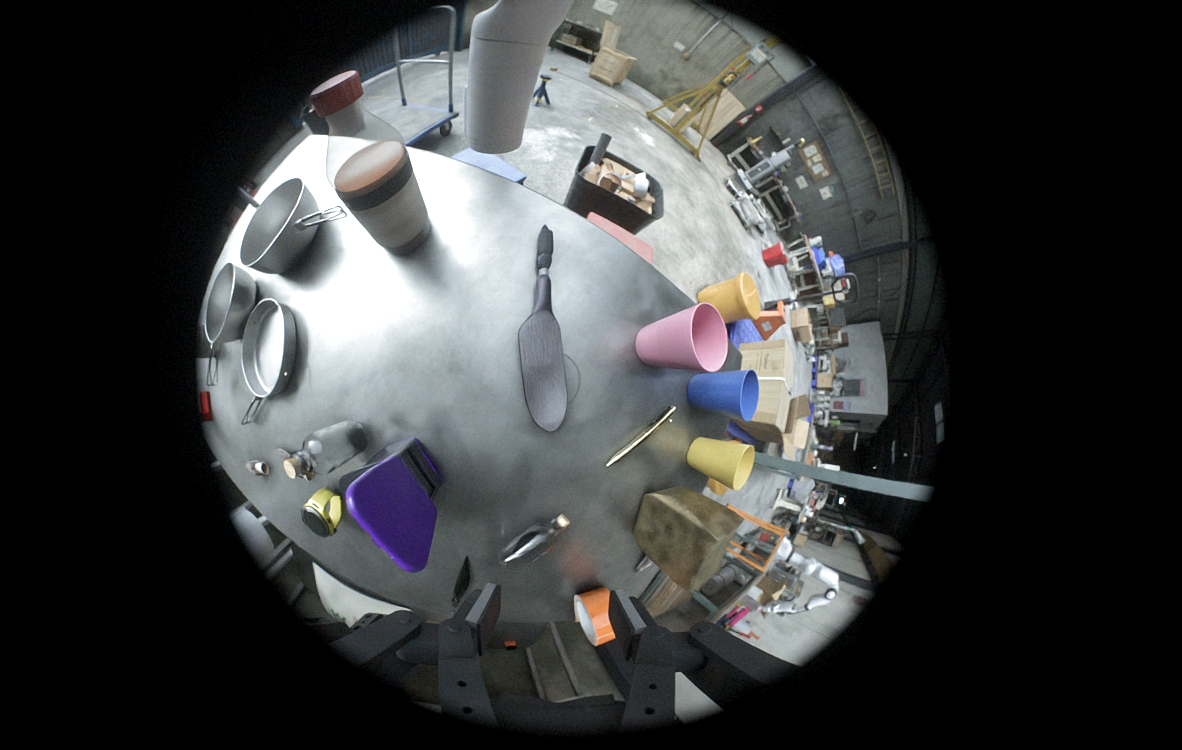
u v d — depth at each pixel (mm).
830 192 1454
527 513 204
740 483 224
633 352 264
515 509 199
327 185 97
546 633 639
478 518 182
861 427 2935
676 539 180
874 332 2428
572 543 221
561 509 219
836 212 1677
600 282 251
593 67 1117
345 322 137
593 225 253
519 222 216
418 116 488
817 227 2405
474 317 196
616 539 246
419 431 169
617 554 247
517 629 482
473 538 176
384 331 158
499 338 205
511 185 212
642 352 252
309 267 107
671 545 183
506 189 209
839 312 2697
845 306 3288
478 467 189
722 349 198
